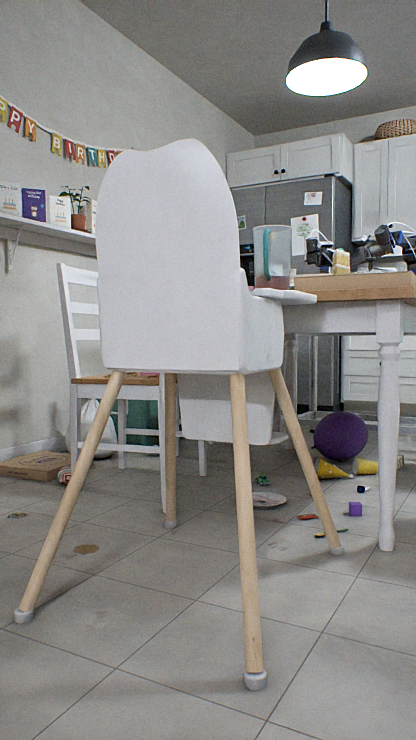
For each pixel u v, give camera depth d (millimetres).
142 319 1242
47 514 1959
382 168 4315
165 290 1202
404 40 3478
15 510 2007
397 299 1540
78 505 2061
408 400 4054
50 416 2938
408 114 4502
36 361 2841
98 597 1335
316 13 3179
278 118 4718
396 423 1577
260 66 3802
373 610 1264
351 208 4495
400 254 4362
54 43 2892
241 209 4372
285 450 3017
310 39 2146
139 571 1481
